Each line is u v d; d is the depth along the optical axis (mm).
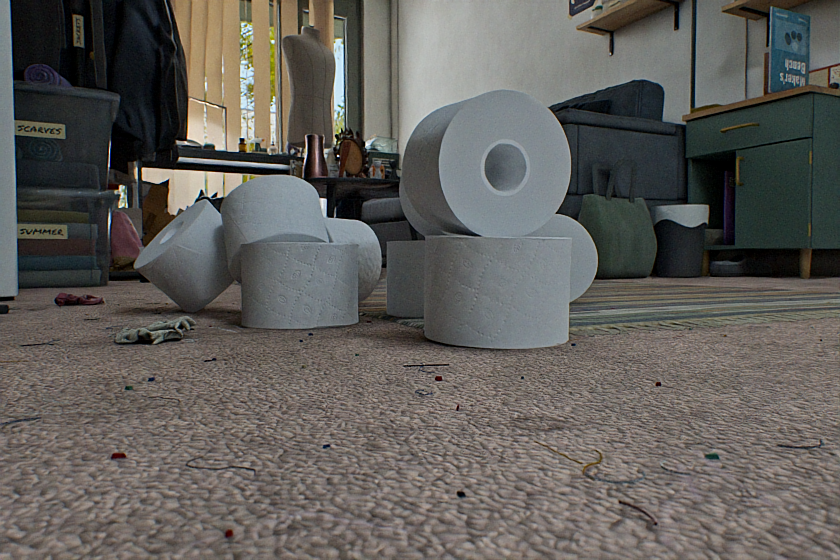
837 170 2078
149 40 2049
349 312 699
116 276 1903
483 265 512
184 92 2257
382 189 2742
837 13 2307
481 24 4302
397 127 5432
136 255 2381
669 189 2414
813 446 244
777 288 1364
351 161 2688
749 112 2177
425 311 566
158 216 3902
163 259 814
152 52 2057
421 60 5060
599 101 2769
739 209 2212
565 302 544
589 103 2809
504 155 594
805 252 2062
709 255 2542
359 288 928
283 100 4979
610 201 2114
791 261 2441
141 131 2067
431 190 564
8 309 869
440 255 535
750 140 2174
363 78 5429
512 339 513
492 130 551
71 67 1998
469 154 545
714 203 2469
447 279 530
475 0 4363
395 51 5440
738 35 2641
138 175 3672
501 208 563
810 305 920
